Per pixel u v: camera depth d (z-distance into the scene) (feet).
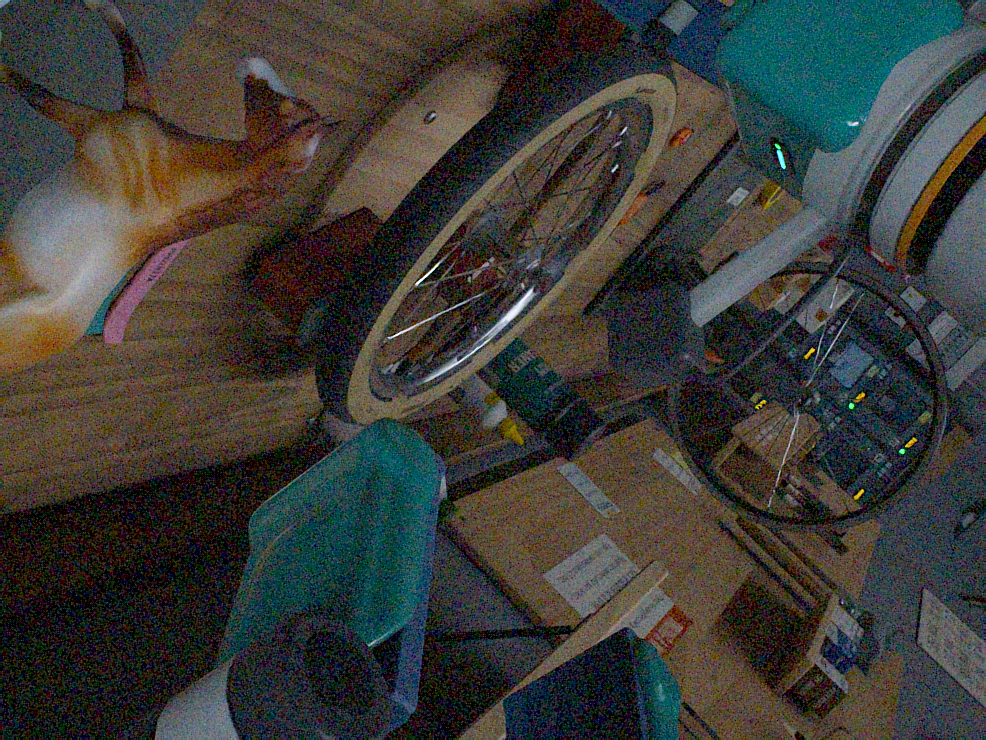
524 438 5.705
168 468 3.284
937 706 6.843
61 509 2.959
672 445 7.311
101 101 1.923
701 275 6.235
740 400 10.127
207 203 1.516
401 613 0.411
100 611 2.863
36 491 2.785
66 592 2.741
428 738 3.335
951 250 0.979
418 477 0.474
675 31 1.310
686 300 1.095
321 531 0.442
